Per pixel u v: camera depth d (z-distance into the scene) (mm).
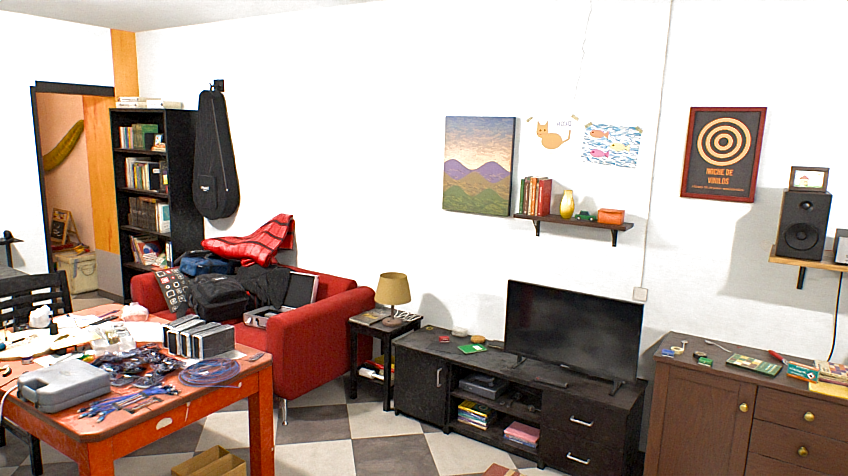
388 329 3519
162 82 5063
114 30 5032
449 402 3306
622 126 2910
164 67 5014
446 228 3602
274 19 4178
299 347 3394
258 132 4454
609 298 2832
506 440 3163
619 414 2723
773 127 2547
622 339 2823
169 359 2475
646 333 2996
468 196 3438
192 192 4871
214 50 4605
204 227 5027
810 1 2408
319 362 3580
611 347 2861
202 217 4987
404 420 3500
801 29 2439
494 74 3265
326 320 3555
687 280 2844
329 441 3242
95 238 5689
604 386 2924
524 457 3127
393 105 3693
